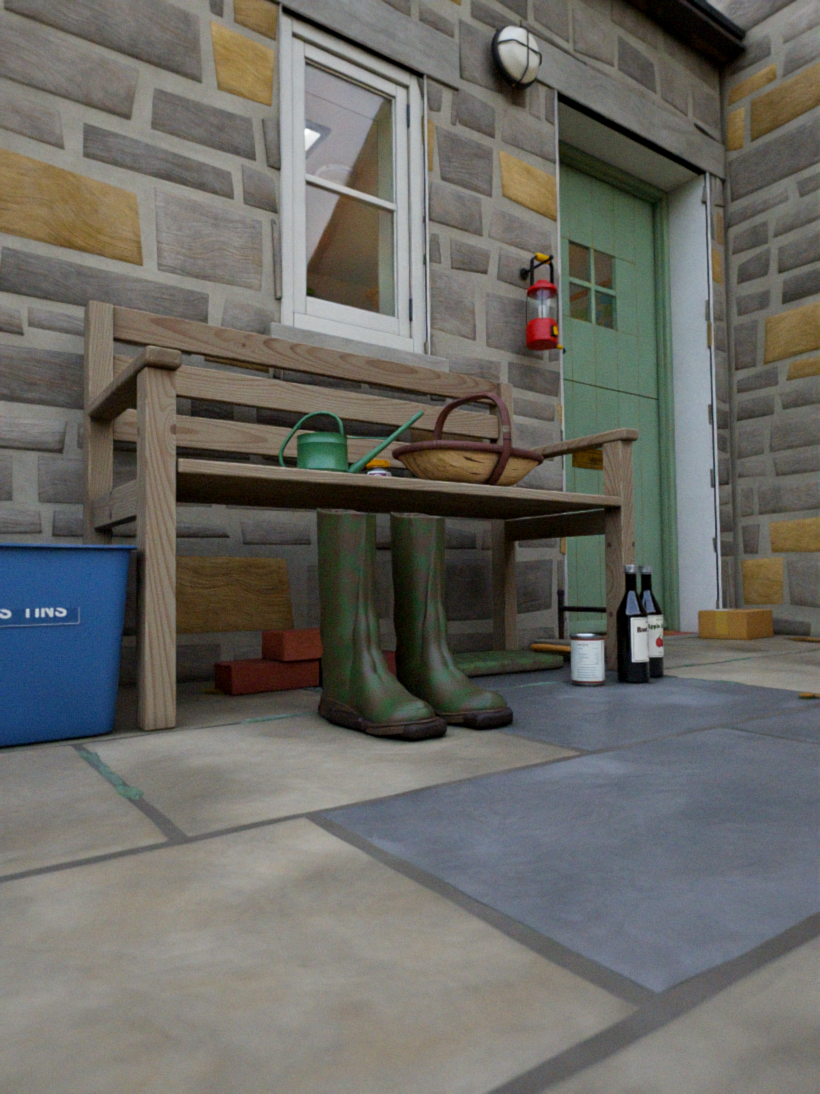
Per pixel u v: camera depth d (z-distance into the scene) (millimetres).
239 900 545
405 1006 404
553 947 472
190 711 1360
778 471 3049
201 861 621
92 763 979
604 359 3122
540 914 513
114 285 1727
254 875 591
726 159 3266
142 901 544
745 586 3161
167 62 1824
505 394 2271
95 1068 356
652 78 2995
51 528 1636
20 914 523
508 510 1935
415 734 1072
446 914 516
